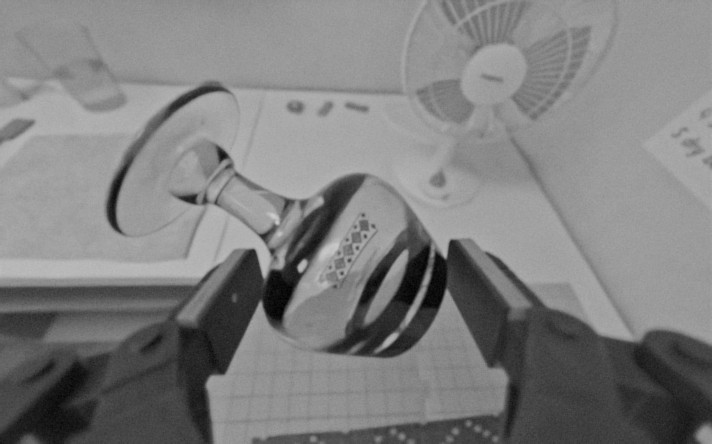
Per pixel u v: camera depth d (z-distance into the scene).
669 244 0.393
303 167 0.601
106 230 0.471
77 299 0.779
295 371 0.349
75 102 0.690
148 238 0.466
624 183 0.455
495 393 0.348
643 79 0.428
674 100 0.389
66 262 0.436
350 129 0.696
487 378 0.358
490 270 0.072
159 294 0.802
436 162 0.564
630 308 0.444
